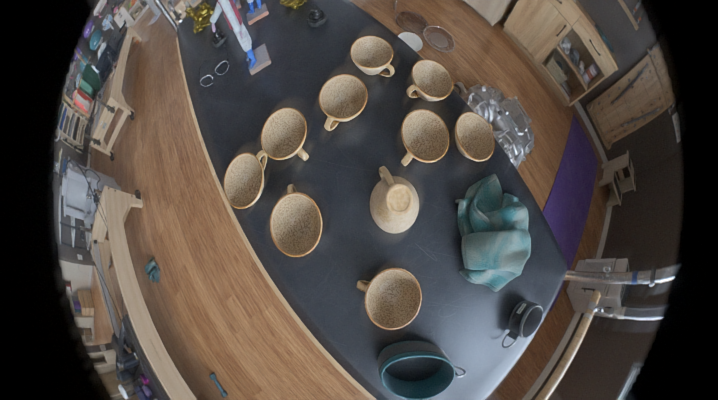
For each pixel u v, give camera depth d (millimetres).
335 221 426
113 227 580
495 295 400
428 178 451
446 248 421
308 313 385
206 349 851
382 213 392
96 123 737
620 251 742
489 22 1456
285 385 855
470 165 461
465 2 1507
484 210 416
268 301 963
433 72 474
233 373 836
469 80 1285
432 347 348
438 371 358
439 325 386
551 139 1236
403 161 408
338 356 368
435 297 400
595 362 443
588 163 1215
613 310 183
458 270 412
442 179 451
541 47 1177
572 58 983
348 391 870
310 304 389
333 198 435
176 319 866
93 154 1063
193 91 488
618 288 478
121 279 499
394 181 392
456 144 447
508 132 942
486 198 432
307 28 536
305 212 418
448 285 405
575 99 1143
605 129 1066
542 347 904
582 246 1062
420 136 464
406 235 425
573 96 1212
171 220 1012
